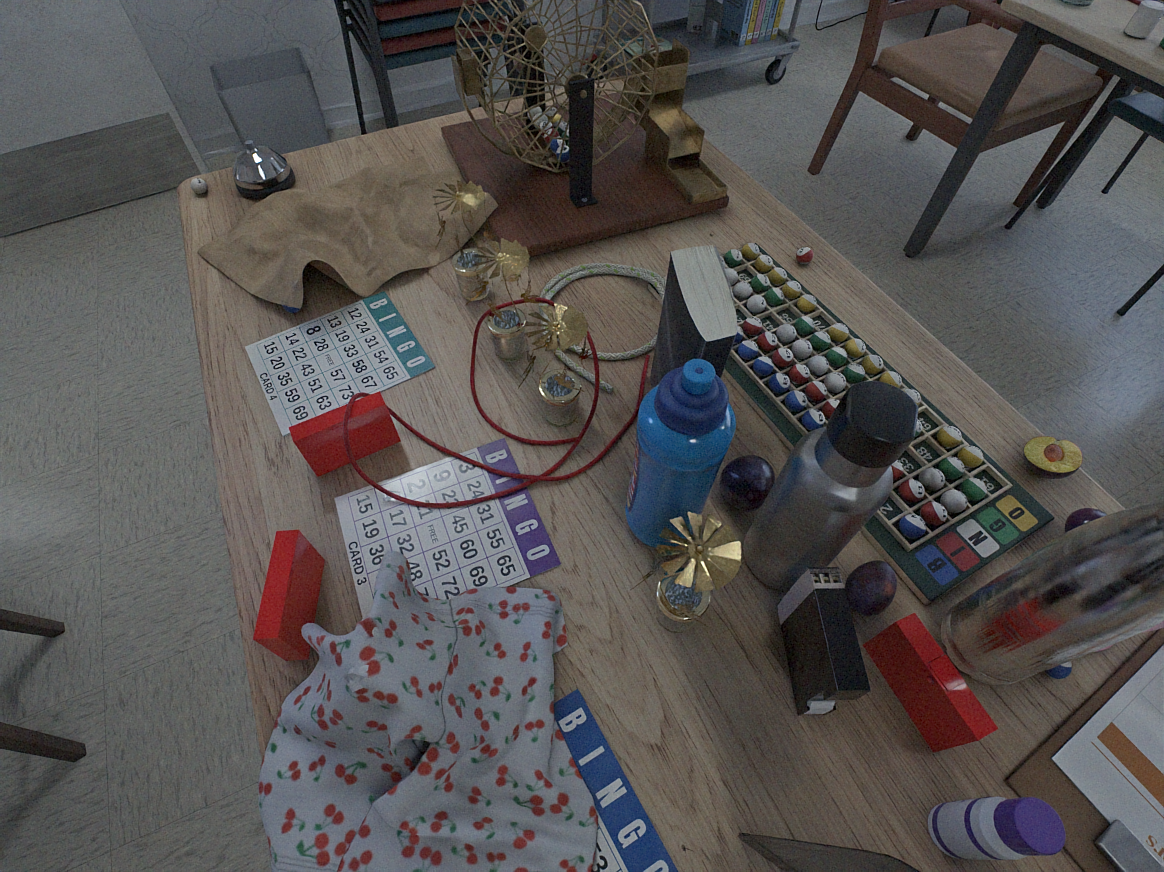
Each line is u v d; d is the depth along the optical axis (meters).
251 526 0.558
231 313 0.725
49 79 1.756
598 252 0.792
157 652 1.198
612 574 0.531
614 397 0.648
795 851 0.335
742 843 0.414
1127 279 1.875
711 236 0.812
